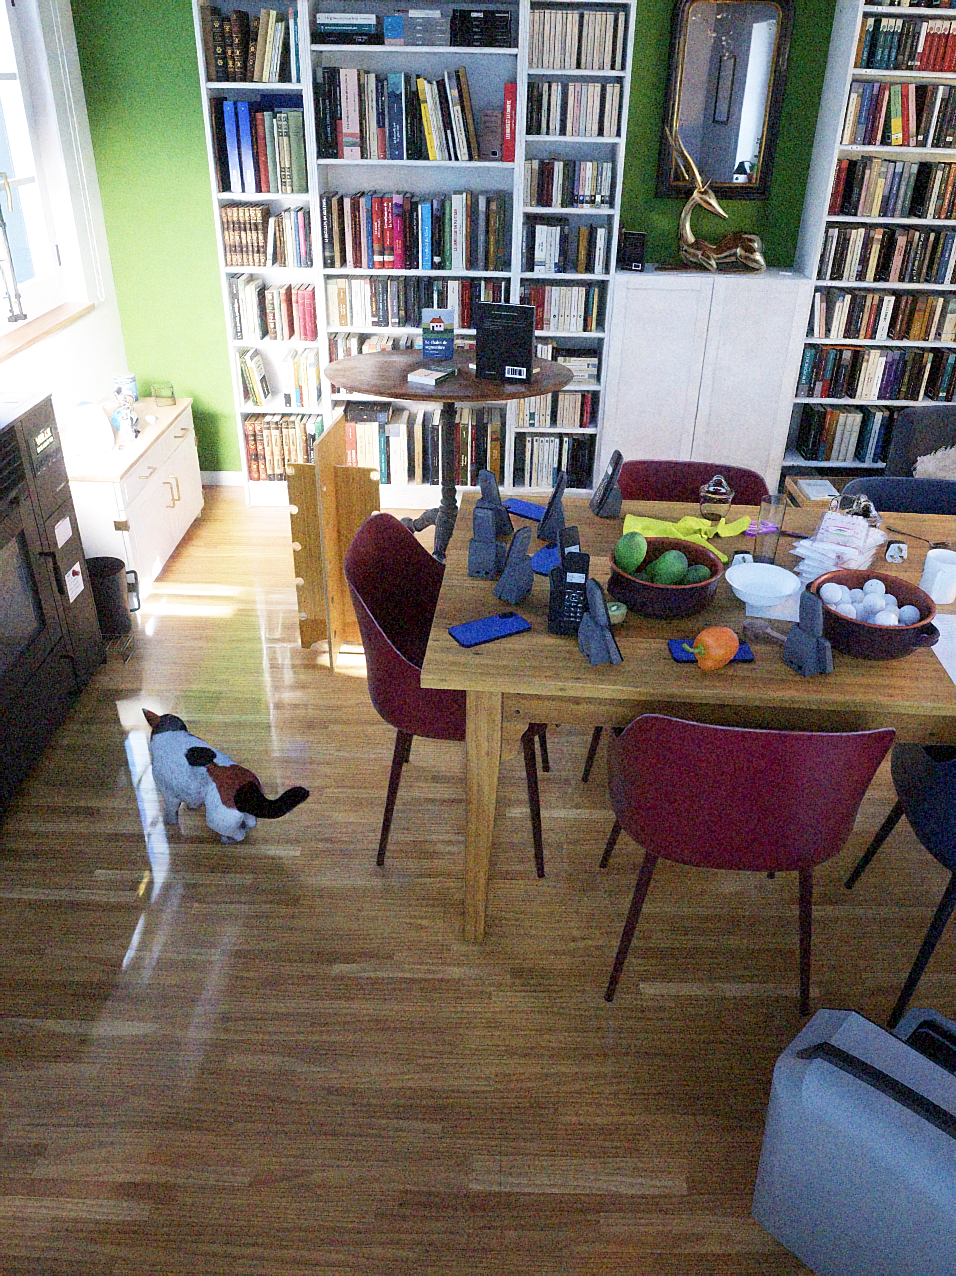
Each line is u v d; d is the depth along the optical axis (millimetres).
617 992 2092
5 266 3298
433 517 3962
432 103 3537
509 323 3412
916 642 1808
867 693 1766
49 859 2407
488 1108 1849
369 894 2330
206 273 4107
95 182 3897
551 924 2258
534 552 2260
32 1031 1972
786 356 3973
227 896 2314
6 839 2466
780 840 1764
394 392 3377
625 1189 1715
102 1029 1982
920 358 4018
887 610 1808
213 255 4069
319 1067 1918
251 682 3125
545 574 2150
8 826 2508
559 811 2607
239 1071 1906
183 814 2565
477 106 3764
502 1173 1737
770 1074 1922
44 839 2469
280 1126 1807
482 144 3727
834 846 1804
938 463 3663
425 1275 1582
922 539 2352
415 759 2792
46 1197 1677
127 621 3357
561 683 1778
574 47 3450
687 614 1955
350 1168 1739
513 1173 1738
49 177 3625
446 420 3718
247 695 3060
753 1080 1910
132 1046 1949
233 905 2289
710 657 1790
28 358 3370
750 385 4041
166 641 3338
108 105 3778
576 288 3886
